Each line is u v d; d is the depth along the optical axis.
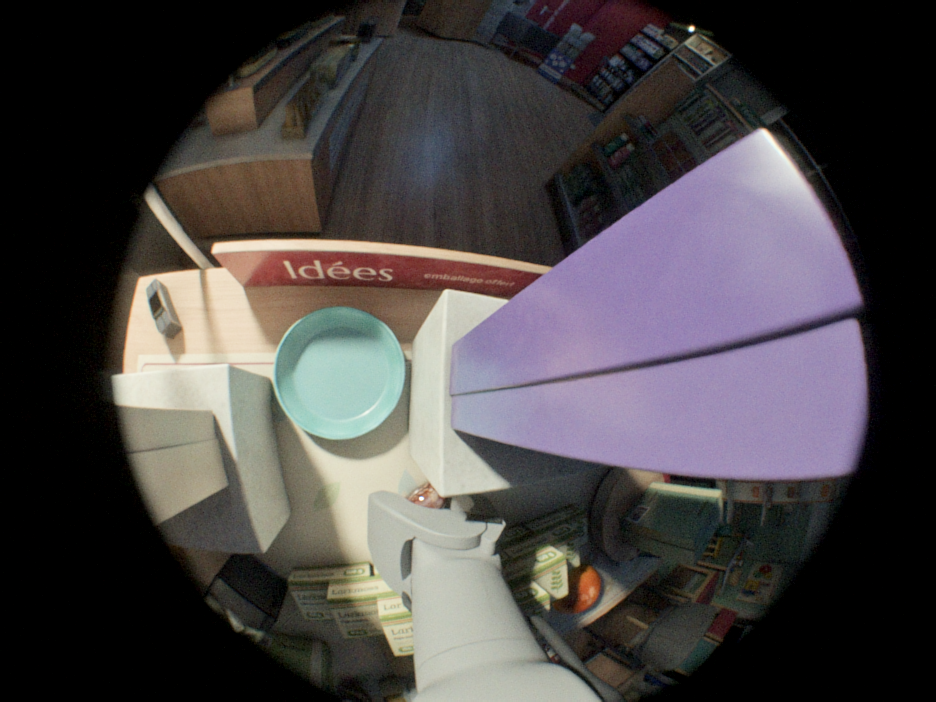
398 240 1.142
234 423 0.137
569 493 0.367
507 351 0.093
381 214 1.127
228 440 0.129
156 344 0.150
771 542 1.371
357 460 0.254
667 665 0.473
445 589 0.102
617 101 2.930
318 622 0.167
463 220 1.334
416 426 0.235
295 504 0.209
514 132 1.784
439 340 0.171
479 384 0.113
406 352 0.306
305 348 0.249
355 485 0.246
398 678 0.166
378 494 0.200
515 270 0.305
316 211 0.779
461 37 1.981
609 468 0.415
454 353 0.156
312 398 0.243
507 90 1.998
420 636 0.074
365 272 0.262
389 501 0.182
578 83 3.295
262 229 0.762
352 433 0.241
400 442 0.280
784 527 1.293
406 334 0.311
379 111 1.241
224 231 0.670
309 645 0.136
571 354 0.061
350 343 0.274
